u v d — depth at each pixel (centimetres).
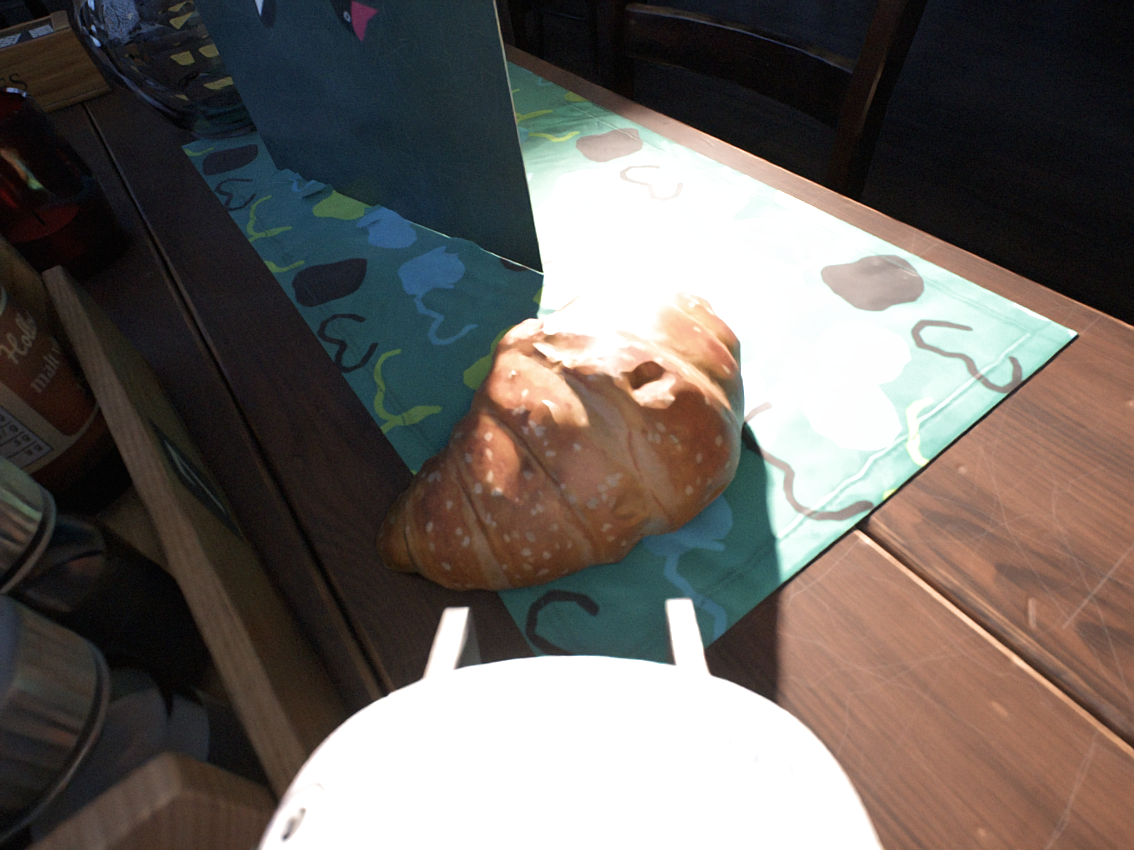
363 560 20.5
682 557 19.1
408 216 32.6
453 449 18.4
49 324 23.9
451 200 29.2
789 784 6.5
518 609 18.7
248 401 25.9
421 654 18.3
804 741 7.4
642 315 18.7
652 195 31.7
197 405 26.1
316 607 19.7
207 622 13.5
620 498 16.8
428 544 17.7
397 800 6.2
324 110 30.8
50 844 8.5
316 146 33.6
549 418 17.0
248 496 22.8
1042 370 22.0
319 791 6.9
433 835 5.8
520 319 27.0
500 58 21.8
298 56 29.1
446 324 27.3
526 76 42.5
